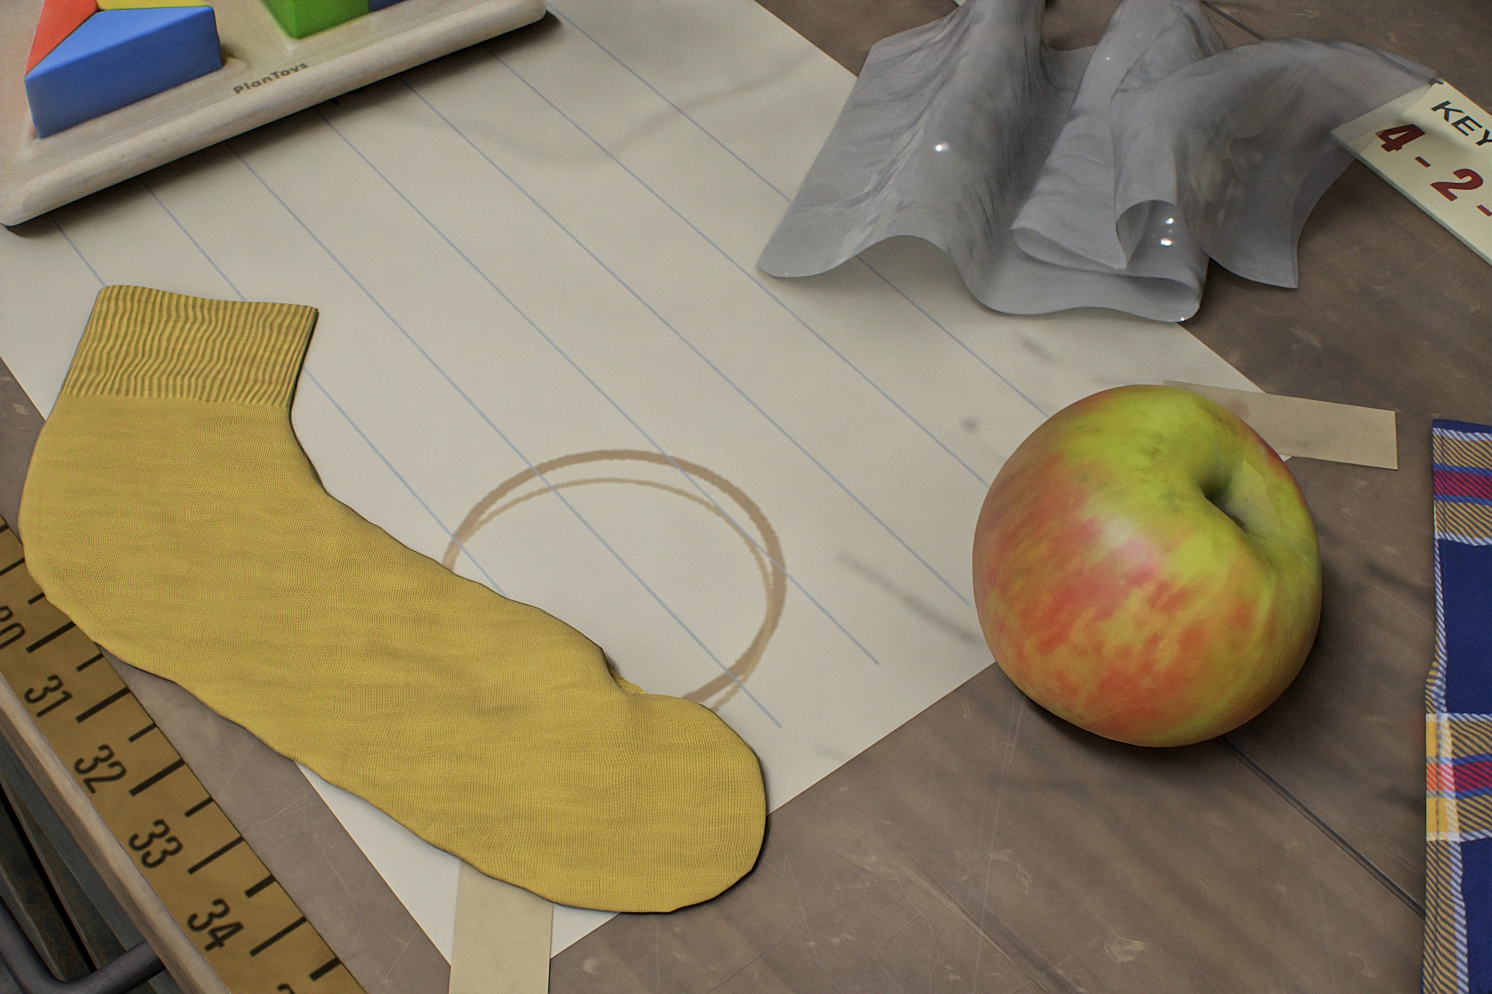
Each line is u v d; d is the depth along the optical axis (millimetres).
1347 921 419
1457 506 489
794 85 596
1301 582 415
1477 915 406
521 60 604
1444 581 474
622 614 472
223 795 440
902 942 418
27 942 546
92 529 485
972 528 488
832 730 451
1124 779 443
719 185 567
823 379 520
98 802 437
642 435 507
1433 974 401
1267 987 410
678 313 535
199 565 478
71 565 477
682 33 613
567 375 521
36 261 550
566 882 422
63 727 450
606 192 566
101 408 510
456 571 480
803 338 529
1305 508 429
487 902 423
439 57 596
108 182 553
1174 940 417
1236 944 417
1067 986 411
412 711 451
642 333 530
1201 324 533
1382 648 465
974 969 414
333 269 546
